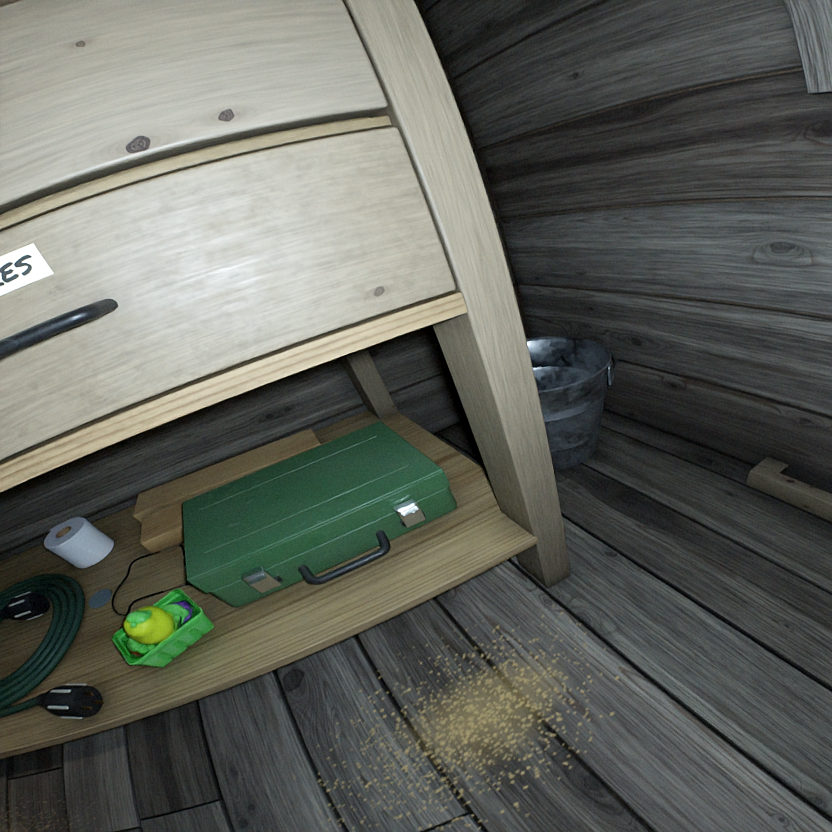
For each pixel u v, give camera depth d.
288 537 0.470
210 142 0.188
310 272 0.240
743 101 0.346
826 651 0.370
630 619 0.506
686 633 0.462
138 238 0.192
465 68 0.619
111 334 0.209
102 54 0.133
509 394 0.359
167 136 0.172
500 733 0.408
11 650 0.475
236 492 0.583
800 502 0.568
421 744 0.420
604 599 0.546
